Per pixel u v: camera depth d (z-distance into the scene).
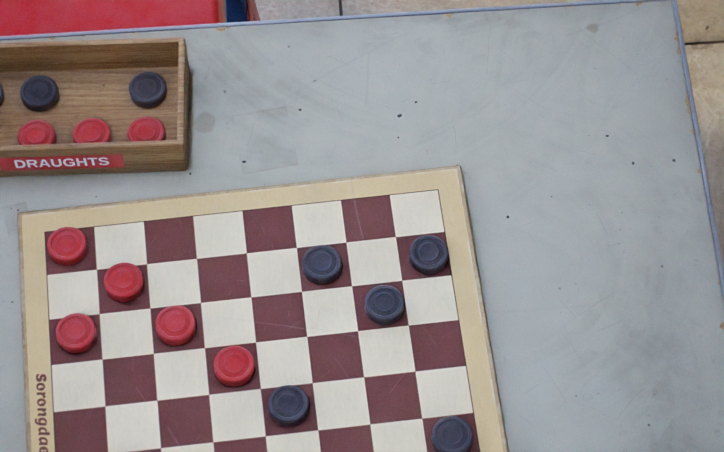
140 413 1.550
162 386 1.560
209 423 1.545
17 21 2.037
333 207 1.637
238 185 1.660
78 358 1.573
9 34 2.029
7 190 1.660
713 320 1.595
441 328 1.582
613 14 1.740
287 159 1.672
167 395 1.557
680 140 1.677
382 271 1.608
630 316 1.597
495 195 1.653
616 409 1.558
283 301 1.595
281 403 1.543
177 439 1.539
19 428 1.556
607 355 1.581
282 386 1.549
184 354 1.574
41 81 1.695
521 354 1.582
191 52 1.725
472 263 1.610
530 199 1.651
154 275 1.608
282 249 1.618
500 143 1.677
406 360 1.569
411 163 1.668
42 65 1.704
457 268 1.608
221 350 1.565
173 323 1.577
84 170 1.660
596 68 1.713
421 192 1.643
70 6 2.045
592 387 1.568
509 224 1.639
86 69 1.710
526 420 1.555
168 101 1.695
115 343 1.579
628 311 1.600
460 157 1.671
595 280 1.613
